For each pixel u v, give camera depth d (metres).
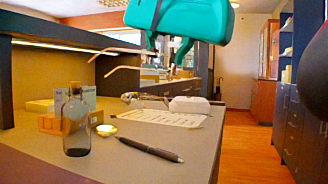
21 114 0.491
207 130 0.426
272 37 4.577
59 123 0.348
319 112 0.236
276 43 4.137
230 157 2.375
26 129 0.372
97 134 0.369
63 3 4.482
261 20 4.816
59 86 0.709
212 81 5.156
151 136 0.379
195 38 0.314
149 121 0.489
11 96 0.367
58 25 0.433
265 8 4.370
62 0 4.268
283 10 2.467
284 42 2.588
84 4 4.629
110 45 0.644
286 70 2.516
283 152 2.066
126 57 0.850
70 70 0.757
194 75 4.007
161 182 0.218
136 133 0.393
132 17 0.372
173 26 0.328
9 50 0.356
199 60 3.941
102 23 5.394
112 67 0.875
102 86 0.899
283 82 2.442
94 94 0.443
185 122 0.489
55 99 0.360
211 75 4.806
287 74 2.375
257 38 4.894
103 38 0.605
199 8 0.308
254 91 4.400
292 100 1.816
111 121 0.476
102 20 5.387
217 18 0.290
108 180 0.216
